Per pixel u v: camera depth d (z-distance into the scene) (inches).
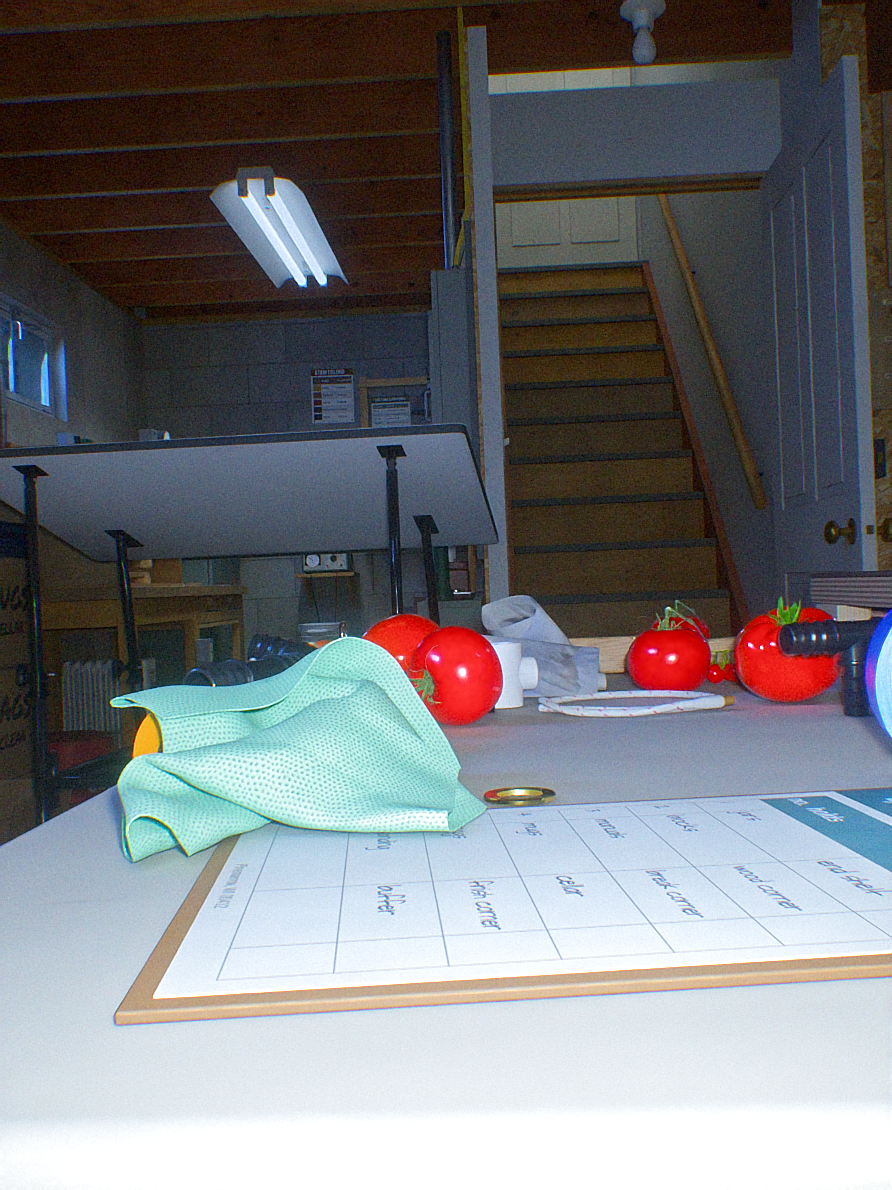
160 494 100.87
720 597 167.92
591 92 136.38
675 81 206.59
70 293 198.99
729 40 129.05
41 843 19.47
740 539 167.08
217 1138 8.82
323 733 19.60
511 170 136.81
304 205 165.97
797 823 17.88
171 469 94.89
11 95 132.41
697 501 186.87
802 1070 9.42
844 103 102.90
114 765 106.19
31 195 164.83
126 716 147.41
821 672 34.63
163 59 131.67
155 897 15.67
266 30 131.17
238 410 239.05
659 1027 10.44
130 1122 9.03
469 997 11.19
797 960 11.68
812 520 118.74
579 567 178.69
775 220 129.32
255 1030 10.76
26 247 180.69
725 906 13.57
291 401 238.59
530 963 11.82
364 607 238.19
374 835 18.25
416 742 20.71
